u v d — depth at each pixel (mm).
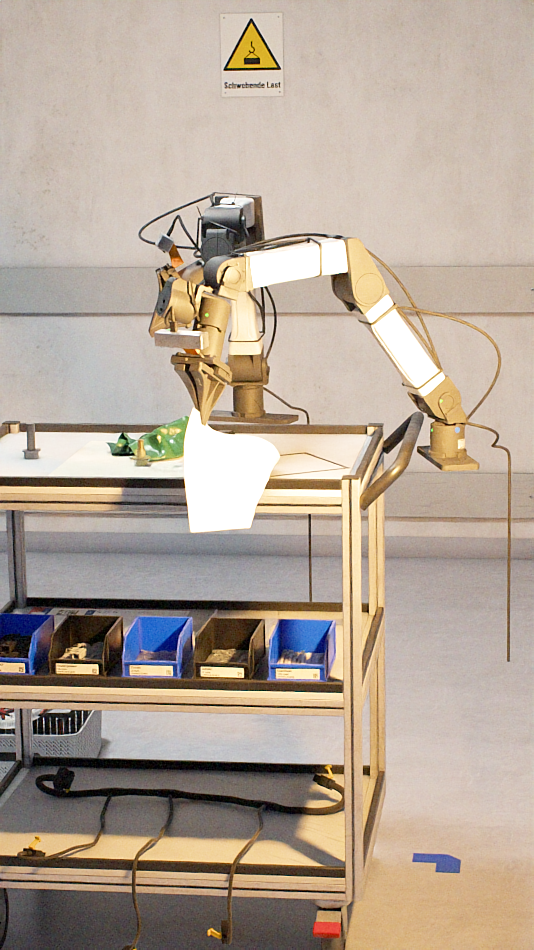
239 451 3506
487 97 6490
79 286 6763
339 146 6581
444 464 3625
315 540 6844
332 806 3914
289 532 6853
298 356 6732
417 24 6474
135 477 3517
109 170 6694
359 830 3586
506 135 6505
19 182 6741
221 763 4167
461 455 3688
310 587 4332
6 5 6633
